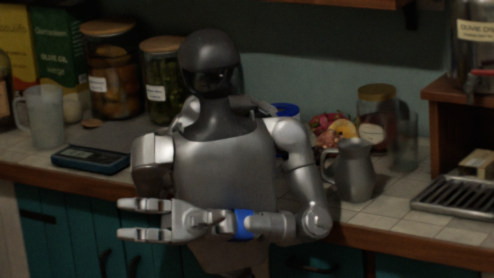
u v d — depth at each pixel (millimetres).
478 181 2542
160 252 2826
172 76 3069
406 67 2841
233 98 2536
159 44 3074
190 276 2797
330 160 2784
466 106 2692
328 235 2467
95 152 2884
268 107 2546
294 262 2604
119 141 2921
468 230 2354
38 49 3314
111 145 2898
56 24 3237
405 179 2635
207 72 2267
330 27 2923
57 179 2872
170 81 3077
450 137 2633
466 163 2585
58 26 3234
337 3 2562
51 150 3018
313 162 2344
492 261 2265
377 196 2559
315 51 2972
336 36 2923
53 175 2875
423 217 2434
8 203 3081
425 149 2798
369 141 2524
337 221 2454
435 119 2563
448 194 2494
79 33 3249
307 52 2986
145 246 2847
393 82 2876
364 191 2518
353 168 2502
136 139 2305
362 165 2504
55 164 2919
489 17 2401
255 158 2298
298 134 2332
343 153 2505
